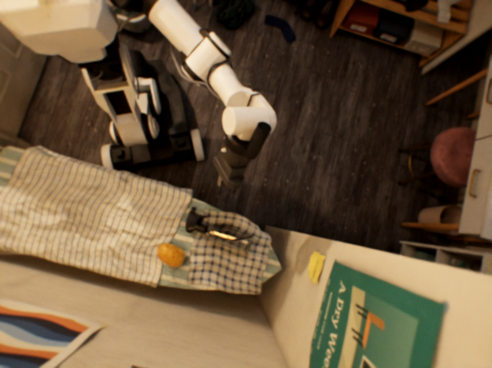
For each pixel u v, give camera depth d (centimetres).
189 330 94.8
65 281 107.5
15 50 172.2
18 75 178.2
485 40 232.3
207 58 82.0
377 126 216.8
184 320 101.9
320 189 208.2
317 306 78.6
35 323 72.8
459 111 224.3
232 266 113.2
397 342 44.2
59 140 194.7
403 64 223.6
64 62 199.8
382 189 212.5
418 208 213.7
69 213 109.5
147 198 112.6
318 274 82.9
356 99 217.3
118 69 117.0
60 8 76.6
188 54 85.0
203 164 202.1
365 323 54.1
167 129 185.0
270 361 88.7
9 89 174.6
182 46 84.1
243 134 72.1
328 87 216.1
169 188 113.8
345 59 219.5
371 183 212.2
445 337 37.1
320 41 219.0
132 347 75.0
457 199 217.0
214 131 205.0
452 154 169.6
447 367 35.6
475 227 141.9
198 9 212.4
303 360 77.8
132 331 83.5
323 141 211.8
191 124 204.0
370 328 52.2
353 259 66.3
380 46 223.2
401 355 42.6
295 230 203.7
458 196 216.8
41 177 109.7
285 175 206.8
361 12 197.4
